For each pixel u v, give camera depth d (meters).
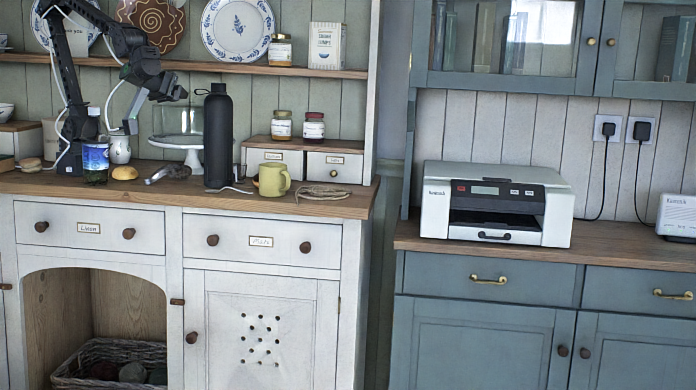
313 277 1.852
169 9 2.186
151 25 2.195
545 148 2.149
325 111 2.206
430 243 1.825
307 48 2.170
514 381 1.875
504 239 1.805
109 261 1.916
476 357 1.874
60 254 1.928
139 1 2.193
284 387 1.942
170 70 2.238
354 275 1.836
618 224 2.124
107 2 2.215
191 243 1.872
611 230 2.047
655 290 1.785
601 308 1.815
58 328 2.236
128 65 1.696
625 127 2.107
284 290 1.869
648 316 1.793
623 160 2.129
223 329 1.926
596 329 1.815
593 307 1.817
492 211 1.823
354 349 1.883
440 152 2.191
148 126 2.288
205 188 1.913
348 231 1.812
